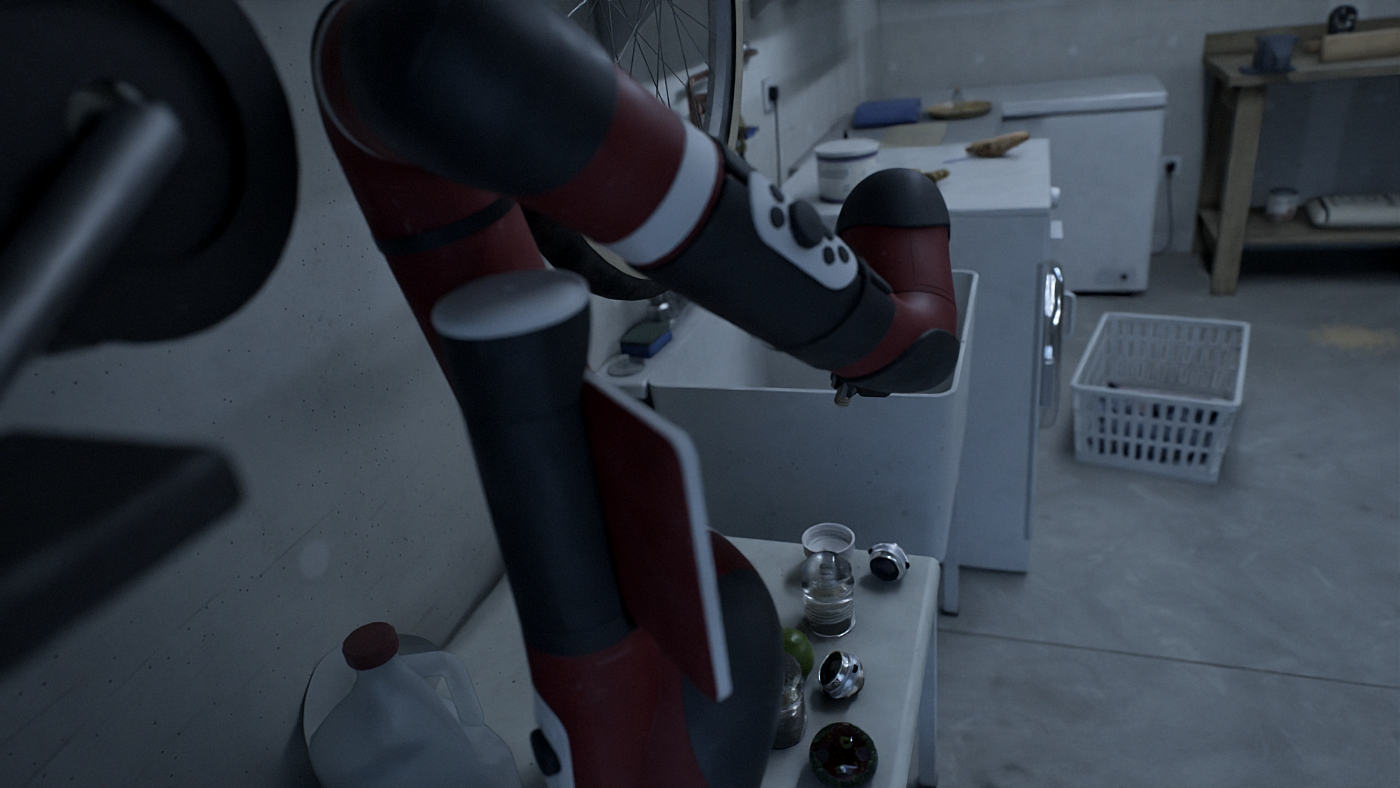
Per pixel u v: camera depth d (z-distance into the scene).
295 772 0.934
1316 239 3.500
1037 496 2.538
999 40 4.047
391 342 1.048
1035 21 3.964
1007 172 2.090
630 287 0.863
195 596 0.811
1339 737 1.695
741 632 0.573
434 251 0.588
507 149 0.420
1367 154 3.786
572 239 0.747
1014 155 2.240
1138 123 3.439
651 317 1.648
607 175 0.448
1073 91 3.618
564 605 0.499
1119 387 2.802
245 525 0.861
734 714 0.557
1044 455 2.730
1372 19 3.552
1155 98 3.377
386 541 1.054
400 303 1.060
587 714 0.531
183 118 0.373
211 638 0.829
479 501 1.233
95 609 0.206
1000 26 4.019
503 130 0.413
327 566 0.966
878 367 0.634
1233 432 2.715
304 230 0.915
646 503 0.429
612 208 0.463
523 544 0.483
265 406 0.877
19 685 0.670
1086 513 2.436
